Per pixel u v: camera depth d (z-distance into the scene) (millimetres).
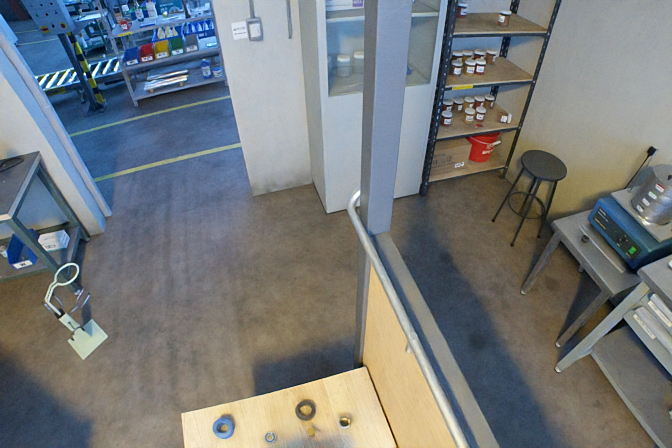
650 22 1485
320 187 2585
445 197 2777
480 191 2824
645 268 1190
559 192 2383
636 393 1551
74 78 4048
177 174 3022
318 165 2460
